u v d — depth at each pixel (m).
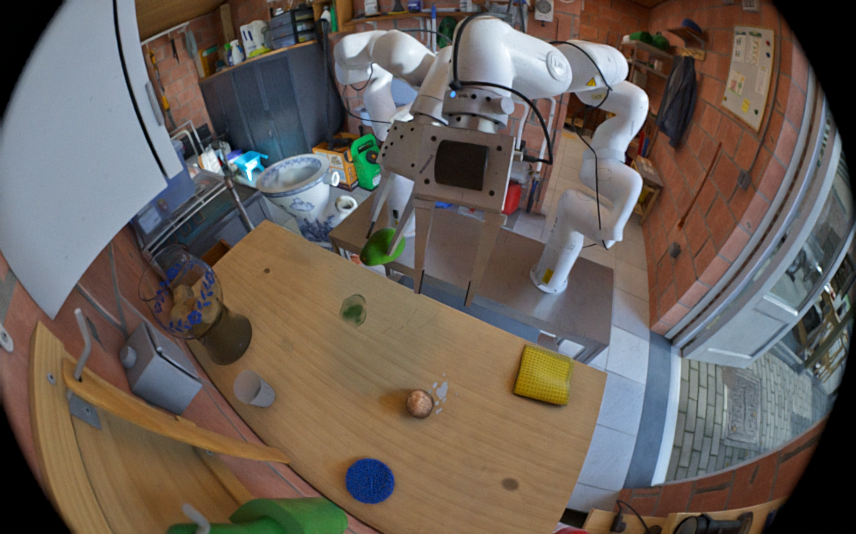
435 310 0.532
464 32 0.223
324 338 0.496
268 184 1.539
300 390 0.425
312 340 0.493
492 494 0.301
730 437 0.613
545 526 0.247
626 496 0.654
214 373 0.433
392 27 1.519
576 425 0.357
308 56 1.695
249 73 1.889
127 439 0.074
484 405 0.402
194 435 0.135
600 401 0.377
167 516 0.051
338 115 2.305
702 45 0.670
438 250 0.882
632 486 0.718
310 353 0.475
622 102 0.393
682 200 1.224
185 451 0.130
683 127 1.198
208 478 0.124
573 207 0.555
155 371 0.163
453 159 0.248
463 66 0.234
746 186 0.526
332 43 1.812
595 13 2.145
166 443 0.115
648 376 1.097
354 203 1.617
